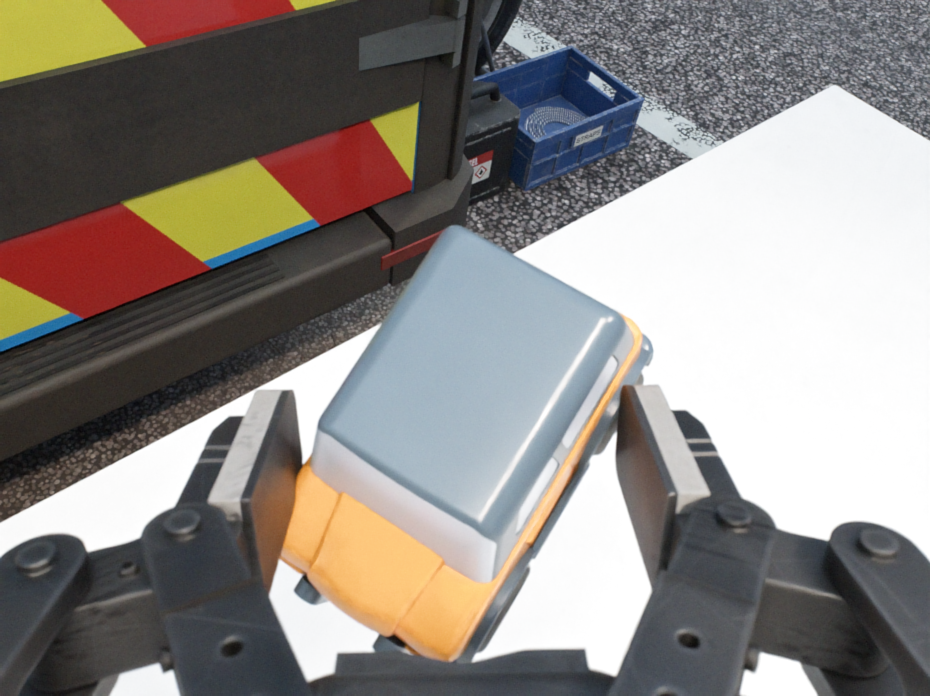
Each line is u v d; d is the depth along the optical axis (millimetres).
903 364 600
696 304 614
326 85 982
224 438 145
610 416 159
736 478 516
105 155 858
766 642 117
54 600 103
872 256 676
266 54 898
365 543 150
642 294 614
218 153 949
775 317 615
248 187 1030
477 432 137
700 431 146
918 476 535
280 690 85
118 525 446
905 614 100
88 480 461
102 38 782
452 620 148
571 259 629
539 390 137
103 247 952
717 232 672
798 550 118
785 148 764
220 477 128
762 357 587
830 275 654
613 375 151
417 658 97
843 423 557
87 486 459
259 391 152
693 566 108
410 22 998
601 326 139
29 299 937
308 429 500
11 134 779
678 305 611
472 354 140
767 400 561
